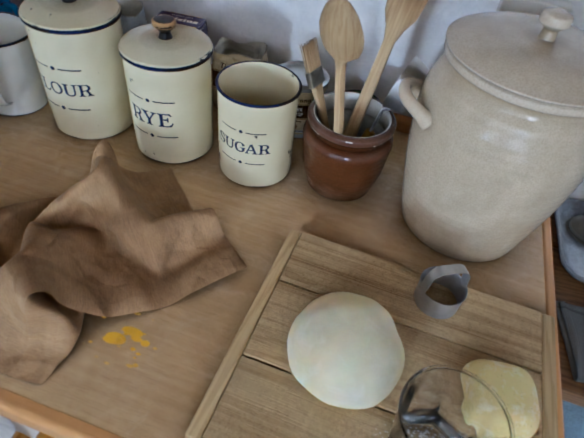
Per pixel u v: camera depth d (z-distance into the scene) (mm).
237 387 449
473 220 540
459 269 501
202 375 475
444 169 518
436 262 607
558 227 728
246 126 594
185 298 534
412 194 594
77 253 514
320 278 546
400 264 598
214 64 735
